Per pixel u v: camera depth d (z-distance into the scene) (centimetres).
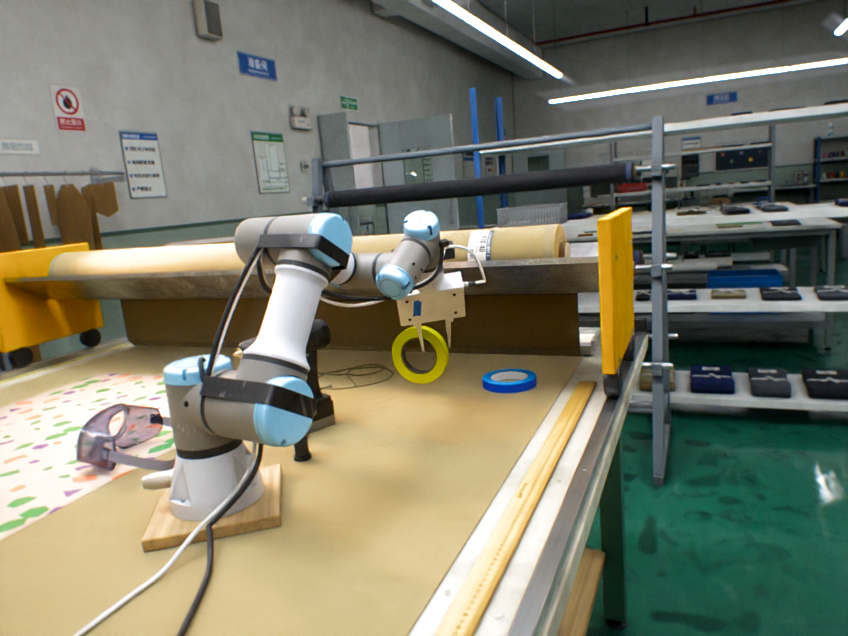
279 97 568.4
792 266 600.6
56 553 83.6
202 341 198.1
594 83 1192.8
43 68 366.0
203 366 84.3
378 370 157.5
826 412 322.5
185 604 70.4
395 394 137.2
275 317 82.9
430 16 733.7
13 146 349.5
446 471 97.5
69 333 202.4
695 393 326.4
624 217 127.1
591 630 181.8
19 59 353.2
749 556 209.7
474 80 1049.0
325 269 86.5
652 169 255.8
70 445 123.6
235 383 79.7
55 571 79.2
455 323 162.1
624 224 127.1
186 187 466.4
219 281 155.7
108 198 375.1
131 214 422.0
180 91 461.8
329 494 93.5
